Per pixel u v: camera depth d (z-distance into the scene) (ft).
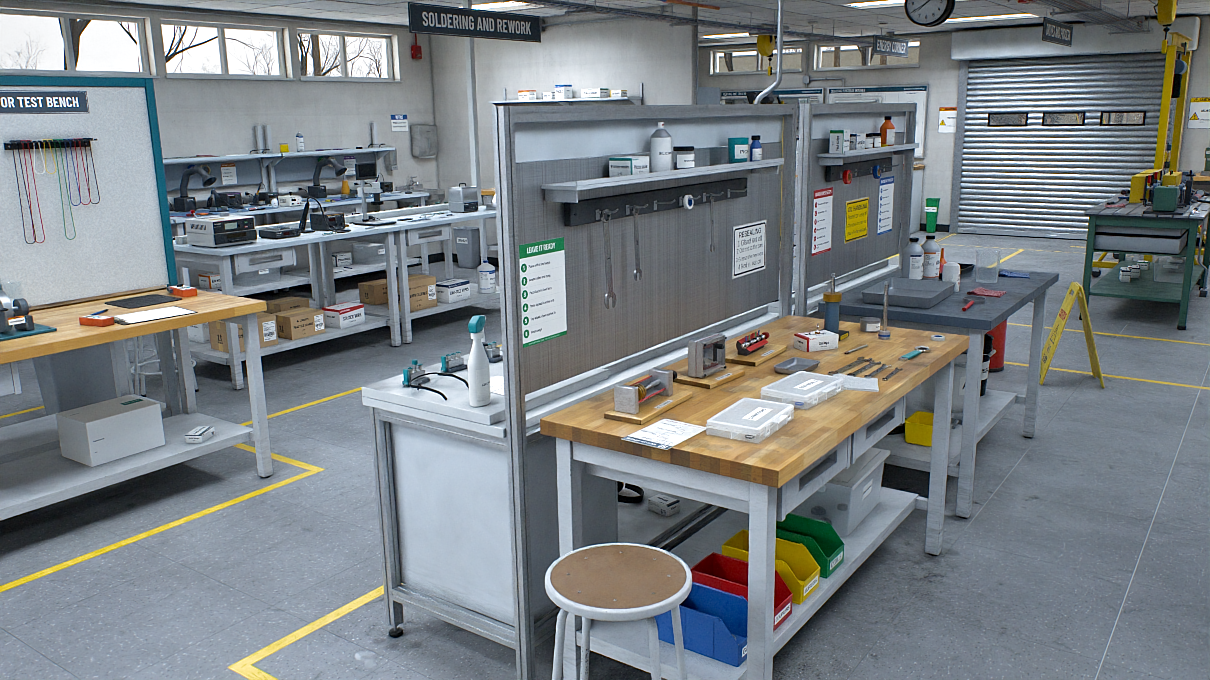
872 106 14.793
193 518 13.507
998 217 41.158
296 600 11.161
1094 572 11.472
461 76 34.599
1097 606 10.695
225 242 19.520
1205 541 12.224
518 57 32.910
